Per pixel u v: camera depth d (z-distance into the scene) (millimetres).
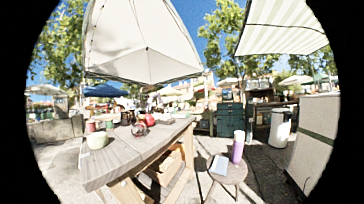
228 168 333
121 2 327
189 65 2396
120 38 935
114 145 166
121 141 198
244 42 1155
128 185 113
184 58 1940
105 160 98
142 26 886
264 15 391
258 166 505
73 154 443
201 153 1067
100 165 79
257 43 1040
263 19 461
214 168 339
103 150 129
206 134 1777
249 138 1054
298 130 207
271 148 664
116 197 70
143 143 203
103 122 420
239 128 1288
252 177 411
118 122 410
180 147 1281
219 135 1482
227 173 298
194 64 2211
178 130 345
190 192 442
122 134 257
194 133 1916
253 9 398
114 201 213
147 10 557
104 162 91
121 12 458
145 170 463
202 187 483
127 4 390
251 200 198
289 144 497
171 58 2152
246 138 1084
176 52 1684
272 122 780
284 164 304
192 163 604
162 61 2328
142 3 441
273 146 664
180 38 1121
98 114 711
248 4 358
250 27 725
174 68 2584
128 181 118
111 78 2030
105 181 60
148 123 345
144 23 807
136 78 2864
